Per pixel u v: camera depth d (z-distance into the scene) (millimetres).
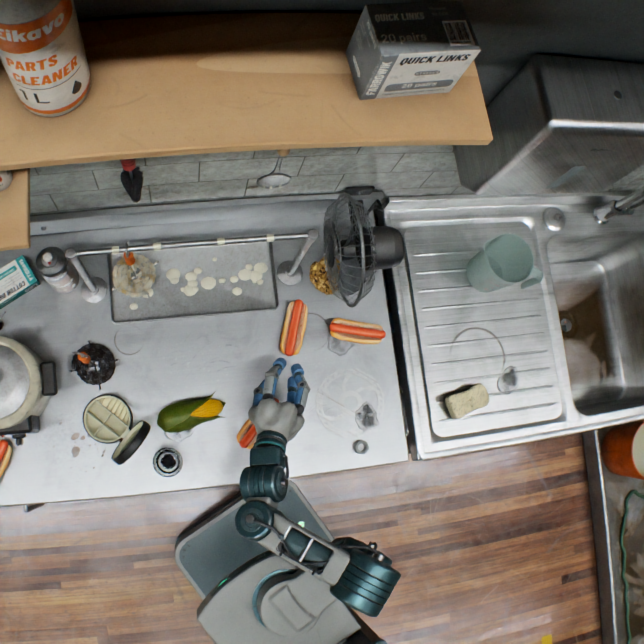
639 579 2407
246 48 743
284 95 739
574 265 1958
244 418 1415
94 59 709
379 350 1494
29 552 2087
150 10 726
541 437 1533
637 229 1698
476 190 1157
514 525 2397
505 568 2359
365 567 1034
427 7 681
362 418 1455
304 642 1428
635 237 1756
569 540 2423
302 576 1381
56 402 1352
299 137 732
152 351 1408
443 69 713
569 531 2430
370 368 1483
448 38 677
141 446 1367
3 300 1337
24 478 1310
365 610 1013
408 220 1578
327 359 1470
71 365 1372
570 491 2461
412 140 758
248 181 1320
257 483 1151
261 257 1483
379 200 1450
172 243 1158
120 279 1319
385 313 1513
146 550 2160
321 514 2286
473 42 682
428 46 670
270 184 1352
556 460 2474
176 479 1366
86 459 1341
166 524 2189
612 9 801
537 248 1630
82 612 2080
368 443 1451
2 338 1226
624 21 832
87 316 1397
